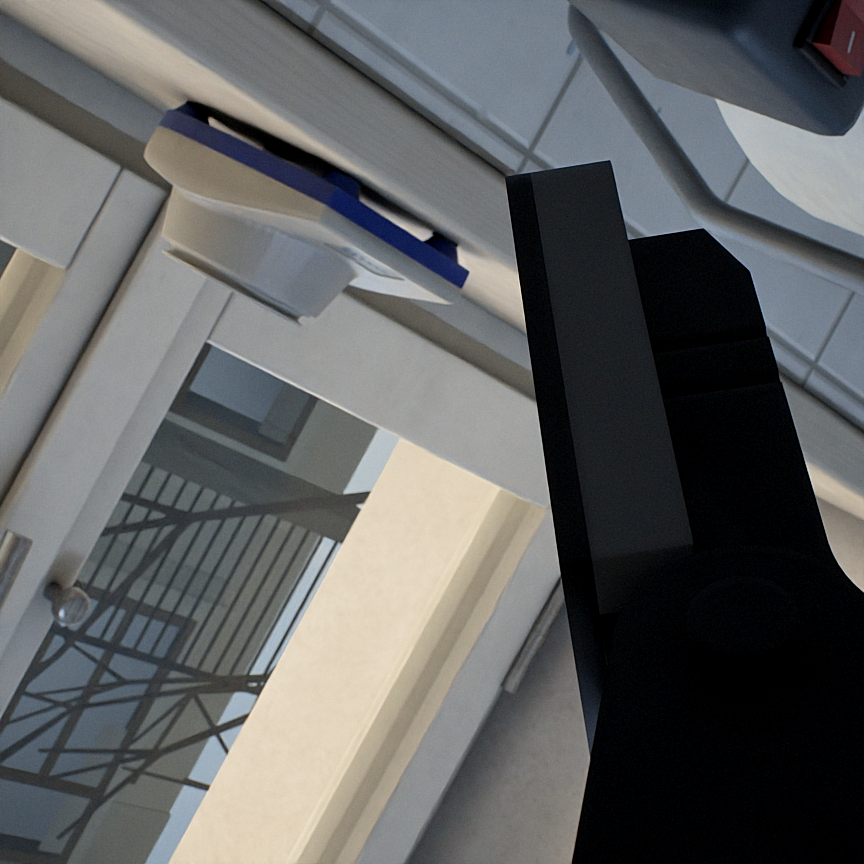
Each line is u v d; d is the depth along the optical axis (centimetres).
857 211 54.1
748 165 102.9
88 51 99.8
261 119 84.4
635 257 12.2
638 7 44.9
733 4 43.0
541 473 151.2
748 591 9.1
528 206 12.0
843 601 9.1
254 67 77.9
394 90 84.4
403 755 154.5
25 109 108.9
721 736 8.7
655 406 10.5
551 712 159.3
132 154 117.4
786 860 8.1
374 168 84.3
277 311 93.1
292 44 78.7
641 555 9.7
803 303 111.1
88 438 118.4
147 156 94.7
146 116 117.1
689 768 8.6
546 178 12.2
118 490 123.4
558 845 155.2
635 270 12.1
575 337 11.0
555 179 12.2
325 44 80.9
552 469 10.3
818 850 8.1
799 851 8.2
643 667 9.0
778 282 108.7
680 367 11.3
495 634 154.9
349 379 133.4
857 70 44.9
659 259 12.1
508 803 159.1
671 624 9.2
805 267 64.6
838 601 9.1
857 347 116.6
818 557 10.1
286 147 92.2
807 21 44.1
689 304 11.7
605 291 11.3
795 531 10.2
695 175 68.9
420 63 84.8
